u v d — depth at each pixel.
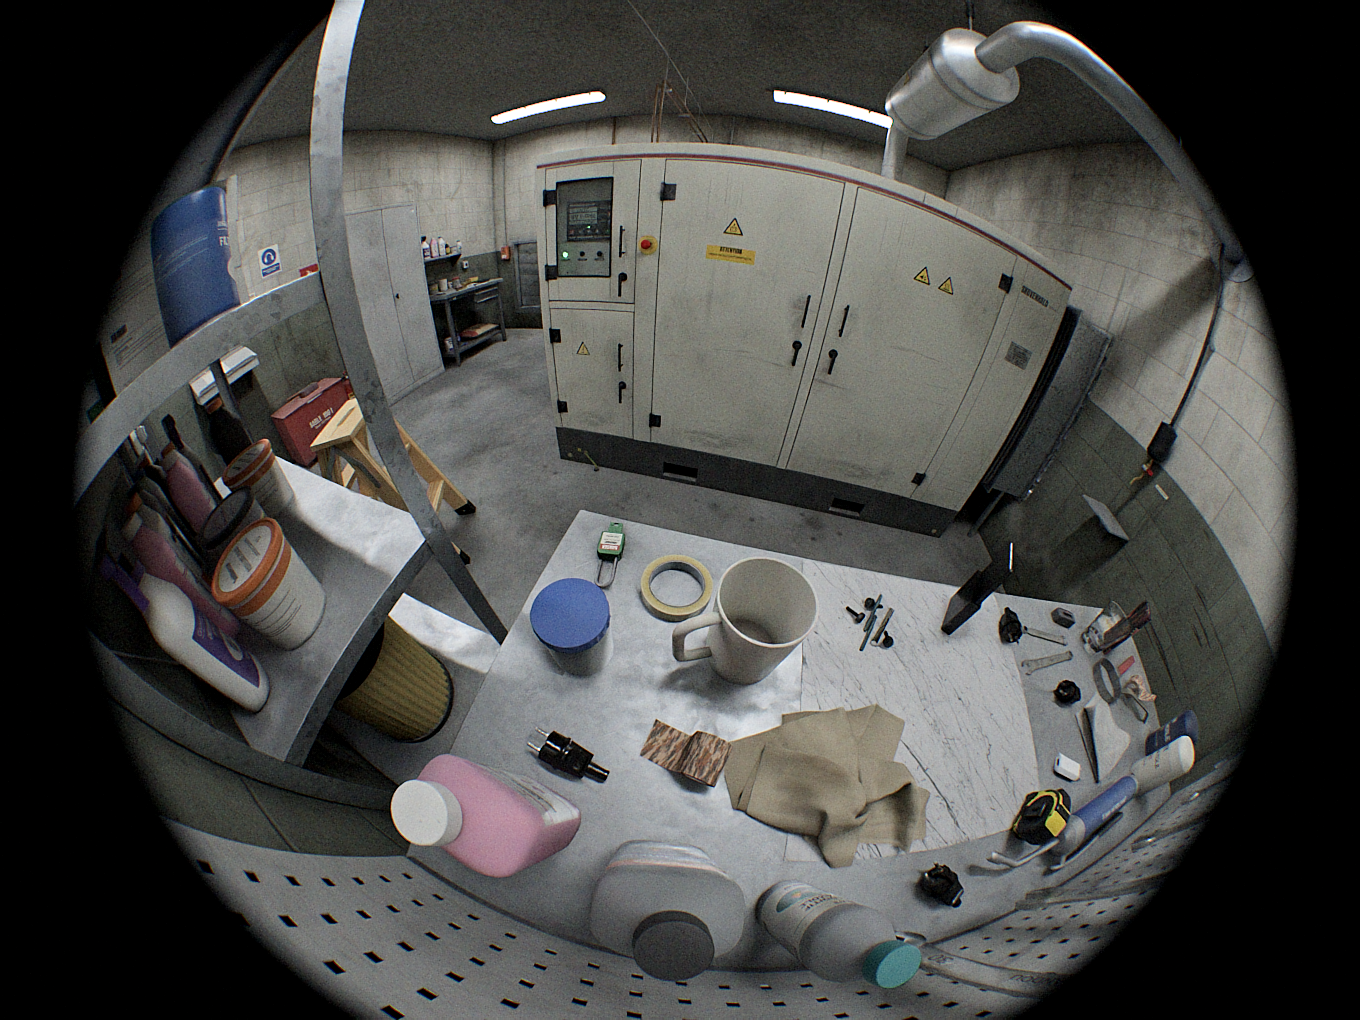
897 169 1.135
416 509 0.360
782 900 0.171
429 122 1.452
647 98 1.882
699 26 0.765
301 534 0.347
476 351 3.651
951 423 1.377
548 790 0.255
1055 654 0.393
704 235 1.135
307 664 0.221
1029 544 1.400
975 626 0.454
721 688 0.388
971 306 1.011
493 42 0.648
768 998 0.077
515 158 2.722
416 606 0.699
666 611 0.444
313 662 0.226
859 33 0.548
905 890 0.179
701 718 0.358
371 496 1.336
